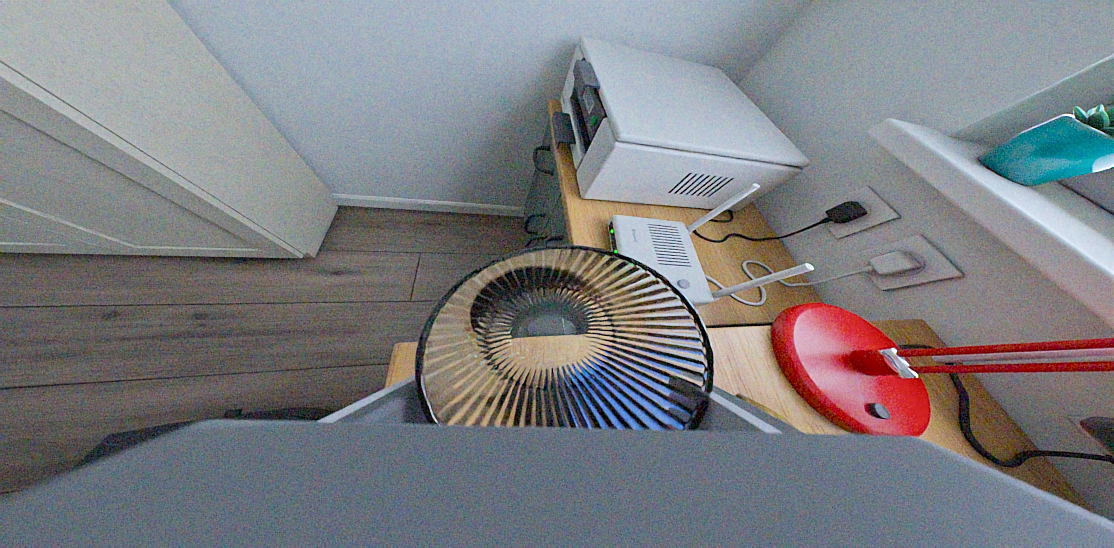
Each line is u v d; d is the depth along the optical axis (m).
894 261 0.394
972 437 0.277
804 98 0.551
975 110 0.355
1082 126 0.273
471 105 0.712
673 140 0.380
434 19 0.532
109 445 0.496
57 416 0.606
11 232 0.626
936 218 0.382
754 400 0.254
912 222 0.403
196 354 0.718
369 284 0.920
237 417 0.559
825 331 0.297
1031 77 0.319
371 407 0.059
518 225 1.210
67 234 0.637
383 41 0.562
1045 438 0.301
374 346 0.819
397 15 0.522
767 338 0.298
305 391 0.724
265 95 0.651
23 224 0.589
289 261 0.905
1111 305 0.230
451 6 0.515
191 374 0.694
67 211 0.568
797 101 0.564
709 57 0.637
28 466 0.559
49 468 0.564
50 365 0.648
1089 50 0.289
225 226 0.650
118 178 0.490
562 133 0.534
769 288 0.477
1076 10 0.296
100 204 0.554
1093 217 0.310
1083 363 0.187
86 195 0.526
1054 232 0.256
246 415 0.584
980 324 0.344
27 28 0.332
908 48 0.416
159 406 0.649
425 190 1.036
